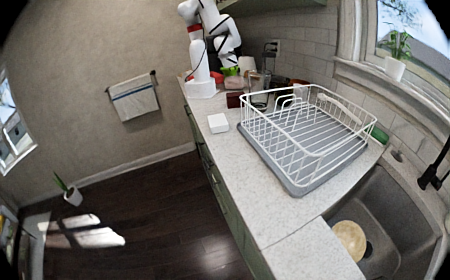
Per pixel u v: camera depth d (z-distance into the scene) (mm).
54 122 883
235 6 585
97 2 513
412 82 210
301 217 238
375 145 349
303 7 470
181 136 1676
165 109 1418
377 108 374
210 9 452
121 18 733
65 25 459
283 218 244
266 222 243
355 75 420
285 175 316
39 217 869
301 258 180
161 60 1123
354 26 313
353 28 319
